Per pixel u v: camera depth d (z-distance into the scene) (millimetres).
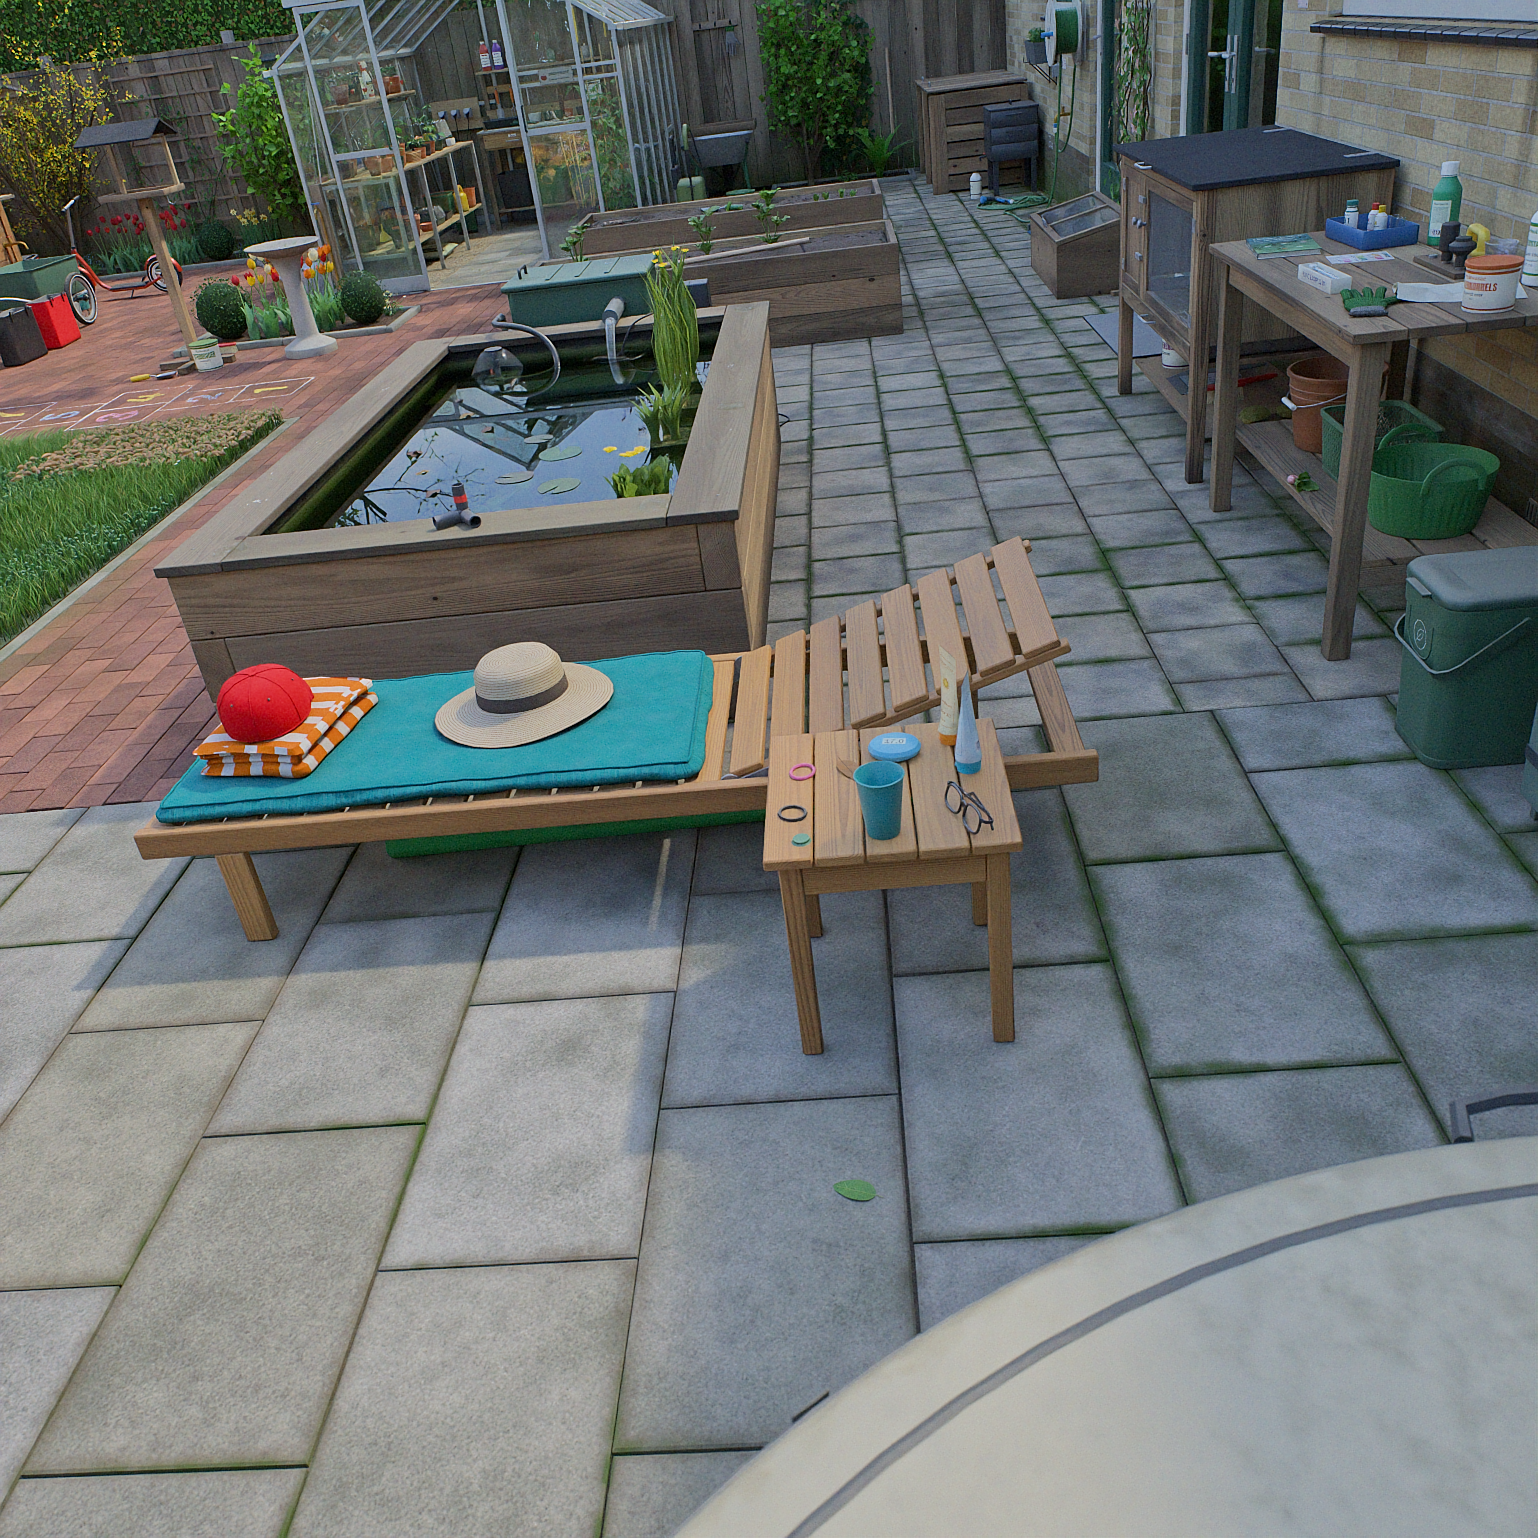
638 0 11991
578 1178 2075
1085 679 3315
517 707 2713
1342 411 3683
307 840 2609
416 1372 1804
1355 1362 843
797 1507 805
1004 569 2722
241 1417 1776
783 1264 1888
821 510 4635
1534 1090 1049
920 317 7122
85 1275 2022
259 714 2631
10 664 4270
